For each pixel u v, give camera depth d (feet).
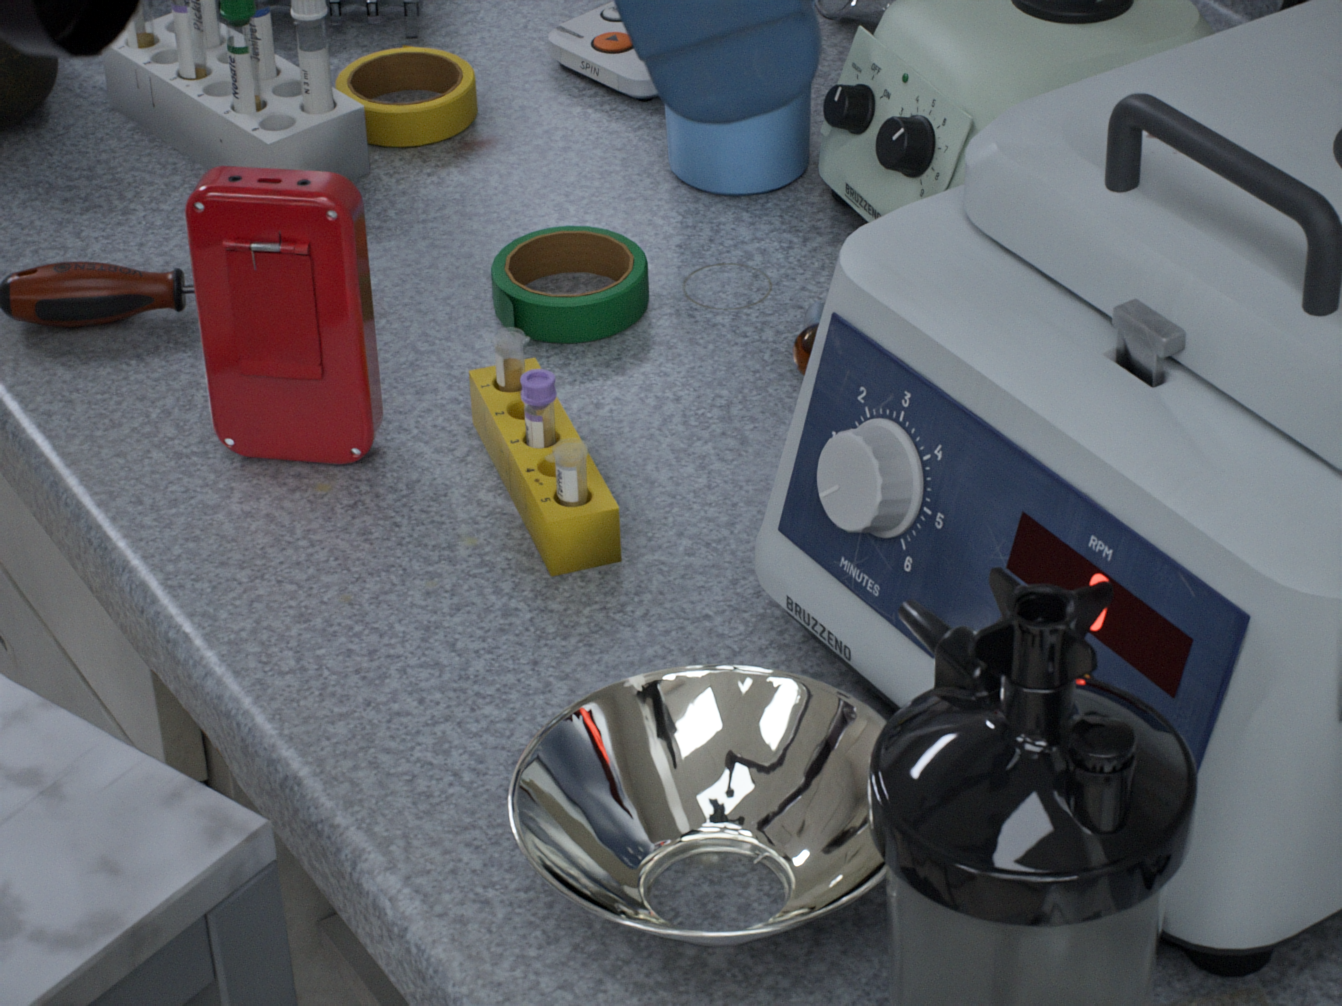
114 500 3.752
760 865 3.178
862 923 3.101
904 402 3.145
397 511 3.718
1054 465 2.990
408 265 4.196
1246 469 2.887
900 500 3.128
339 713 3.401
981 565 3.073
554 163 4.422
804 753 3.188
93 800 3.090
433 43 4.751
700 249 4.211
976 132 3.985
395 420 3.882
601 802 3.159
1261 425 2.947
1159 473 2.894
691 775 3.207
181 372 3.988
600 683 3.434
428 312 4.094
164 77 4.441
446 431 3.858
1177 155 3.163
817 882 3.091
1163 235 3.040
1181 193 3.097
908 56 4.100
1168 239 3.034
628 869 3.129
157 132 4.521
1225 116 3.231
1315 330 2.888
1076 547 2.956
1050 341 3.080
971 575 3.087
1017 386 3.034
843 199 4.284
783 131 4.279
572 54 4.612
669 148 4.365
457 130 4.495
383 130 4.457
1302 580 2.760
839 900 2.981
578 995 3.027
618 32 4.625
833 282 3.268
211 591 3.594
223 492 3.760
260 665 3.476
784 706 3.206
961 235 3.257
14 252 4.258
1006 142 3.211
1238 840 2.856
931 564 3.136
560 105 4.569
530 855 2.986
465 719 3.387
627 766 3.190
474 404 3.836
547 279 4.156
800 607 3.331
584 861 3.090
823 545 3.278
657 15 2.149
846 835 3.113
